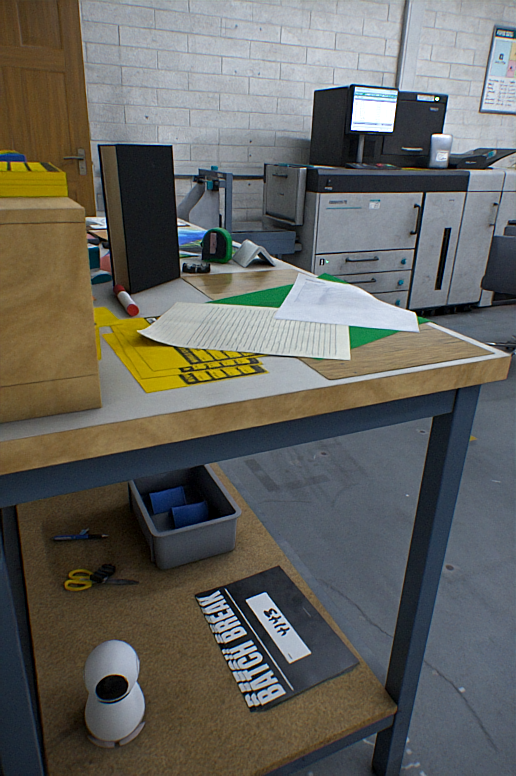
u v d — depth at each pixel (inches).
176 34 142.63
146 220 37.62
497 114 194.00
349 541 68.02
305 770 43.11
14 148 132.46
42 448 19.88
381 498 76.56
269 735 36.71
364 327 32.24
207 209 128.52
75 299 19.72
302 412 24.35
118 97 142.40
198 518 55.69
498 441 92.71
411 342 30.08
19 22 124.14
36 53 127.36
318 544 67.32
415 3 164.23
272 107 159.96
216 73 150.17
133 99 144.03
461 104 186.33
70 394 20.96
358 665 41.83
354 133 132.53
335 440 91.19
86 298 19.87
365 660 43.10
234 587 48.50
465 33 177.14
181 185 157.34
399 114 143.11
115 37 137.26
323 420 26.31
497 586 61.88
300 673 40.88
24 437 19.47
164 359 26.52
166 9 139.67
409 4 163.74
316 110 148.10
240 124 157.92
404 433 94.21
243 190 165.56
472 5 174.56
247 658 41.91
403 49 168.28
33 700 39.23
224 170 159.36
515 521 72.83
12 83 127.56
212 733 36.71
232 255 51.81
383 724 39.43
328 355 27.68
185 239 58.03
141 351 27.41
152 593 47.76
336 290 40.03
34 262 18.70
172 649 42.60
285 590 48.37
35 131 133.08
